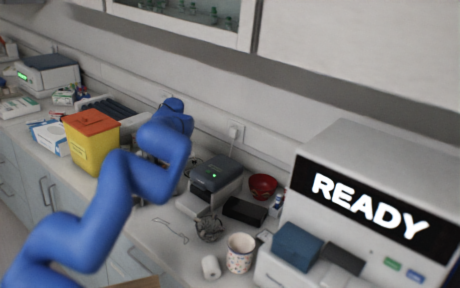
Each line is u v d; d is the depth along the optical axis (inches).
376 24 27.00
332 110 45.76
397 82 27.43
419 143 40.01
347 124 39.37
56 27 88.05
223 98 58.03
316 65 31.44
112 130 52.09
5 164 76.73
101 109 68.21
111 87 79.58
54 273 24.95
